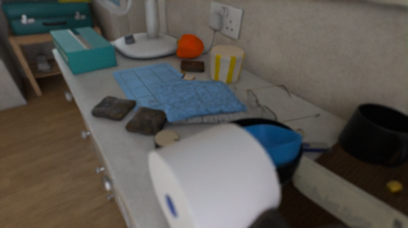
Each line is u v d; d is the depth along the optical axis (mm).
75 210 1017
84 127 1504
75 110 1659
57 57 653
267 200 203
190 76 579
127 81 551
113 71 598
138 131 387
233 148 206
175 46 722
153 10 685
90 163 1250
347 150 379
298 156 317
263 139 385
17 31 1485
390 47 381
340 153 380
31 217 978
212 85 502
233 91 525
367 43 406
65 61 607
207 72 630
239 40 662
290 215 279
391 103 407
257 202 196
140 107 441
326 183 324
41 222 962
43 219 974
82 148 1342
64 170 1199
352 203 299
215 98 457
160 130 395
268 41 580
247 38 634
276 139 370
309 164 353
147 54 663
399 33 366
